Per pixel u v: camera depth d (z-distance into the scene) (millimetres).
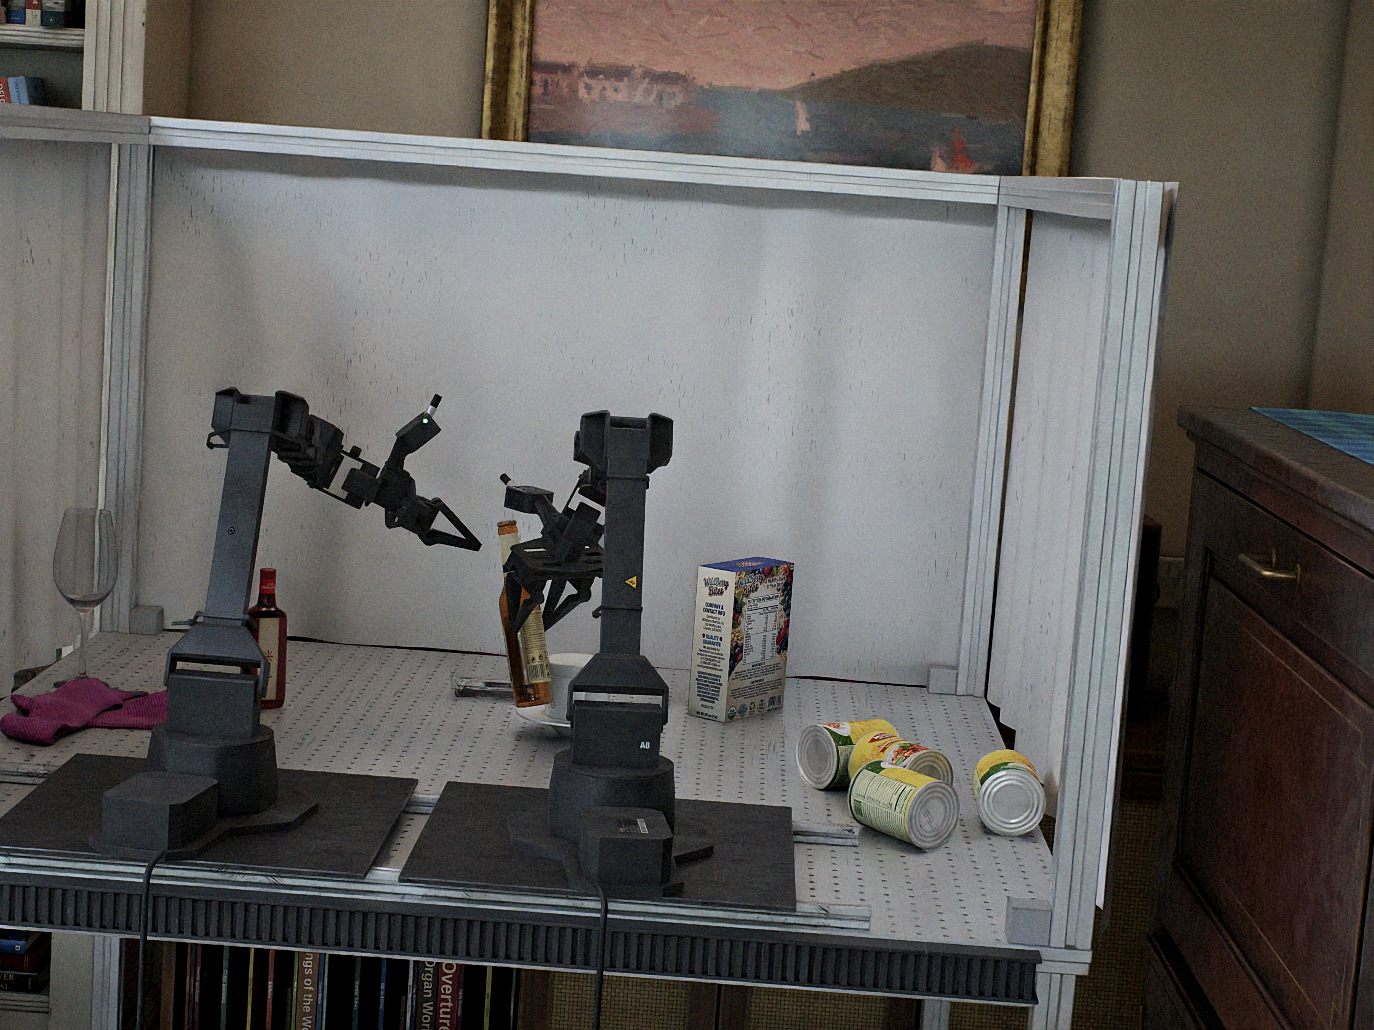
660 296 3549
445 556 3617
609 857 2386
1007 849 2751
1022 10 4028
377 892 2429
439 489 3604
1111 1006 3773
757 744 3170
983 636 3547
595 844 2386
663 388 3564
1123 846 3739
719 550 3599
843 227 3534
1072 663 2393
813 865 2633
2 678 3129
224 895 2395
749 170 3477
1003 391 3499
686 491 3577
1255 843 2297
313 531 3624
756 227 3537
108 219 3542
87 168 3409
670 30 4038
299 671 3412
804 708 3403
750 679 3314
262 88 4075
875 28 4034
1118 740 2406
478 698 3322
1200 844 2535
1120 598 2357
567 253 3545
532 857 2492
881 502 3581
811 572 3601
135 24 3728
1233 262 4095
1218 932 2420
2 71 4064
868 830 2790
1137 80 4057
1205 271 4097
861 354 3558
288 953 3951
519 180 3535
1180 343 4113
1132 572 2492
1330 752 2056
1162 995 2657
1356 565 2028
